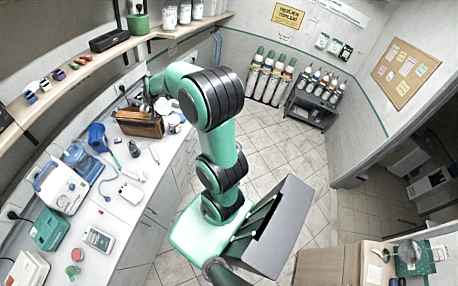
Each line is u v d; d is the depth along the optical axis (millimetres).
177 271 1124
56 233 401
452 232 349
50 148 507
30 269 262
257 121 2420
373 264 566
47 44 369
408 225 1614
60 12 353
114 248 498
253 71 2351
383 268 545
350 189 1926
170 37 905
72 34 463
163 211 1012
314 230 1523
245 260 258
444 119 1302
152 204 791
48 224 390
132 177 695
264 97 2660
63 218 469
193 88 202
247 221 505
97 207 577
